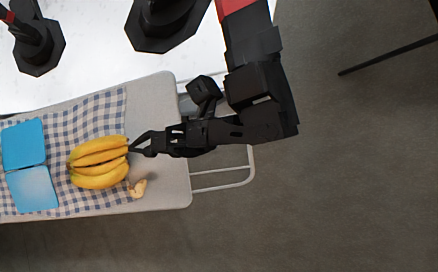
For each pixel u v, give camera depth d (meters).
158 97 0.625
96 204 0.729
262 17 0.340
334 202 1.123
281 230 1.203
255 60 0.336
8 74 0.970
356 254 1.119
